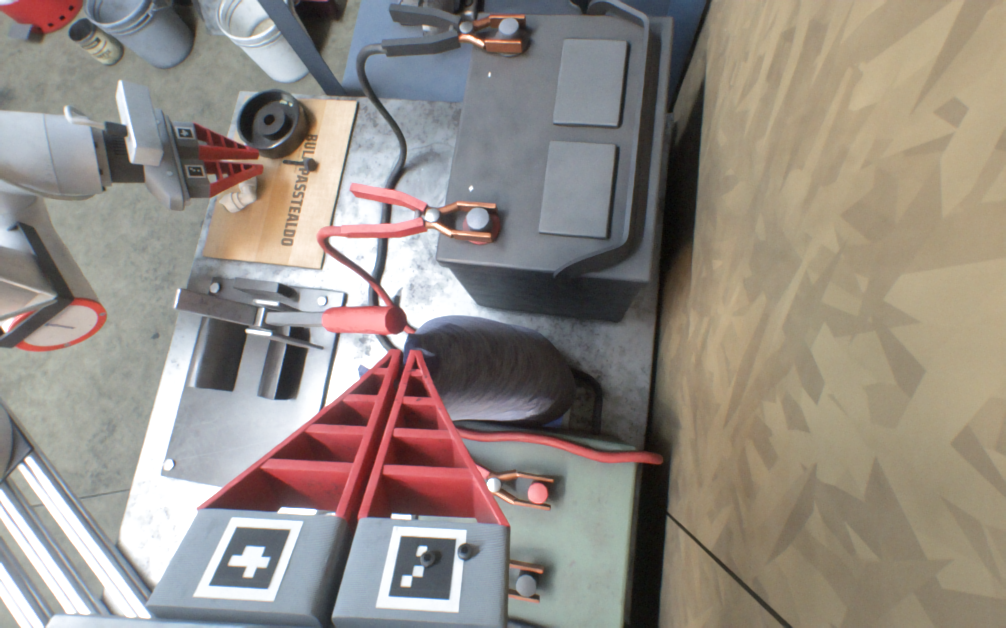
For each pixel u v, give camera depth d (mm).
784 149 257
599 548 372
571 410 542
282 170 649
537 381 359
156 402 607
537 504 369
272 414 578
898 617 136
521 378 321
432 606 105
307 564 112
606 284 406
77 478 1522
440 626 105
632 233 372
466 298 584
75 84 1854
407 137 640
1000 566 108
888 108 169
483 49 436
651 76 409
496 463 395
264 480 136
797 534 197
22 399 1604
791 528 202
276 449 137
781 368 229
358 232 395
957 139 135
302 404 576
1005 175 118
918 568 131
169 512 576
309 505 145
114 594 543
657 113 402
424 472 132
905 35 164
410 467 133
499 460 395
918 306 143
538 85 421
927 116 149
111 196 1727
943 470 127
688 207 481
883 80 174
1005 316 114
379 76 760
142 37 1660
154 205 1696
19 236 496
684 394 409
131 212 1702
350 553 115
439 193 617
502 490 377
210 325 581
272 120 654
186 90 1782
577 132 407
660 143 396
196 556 113
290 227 629
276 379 557
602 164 392
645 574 481
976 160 128
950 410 127
